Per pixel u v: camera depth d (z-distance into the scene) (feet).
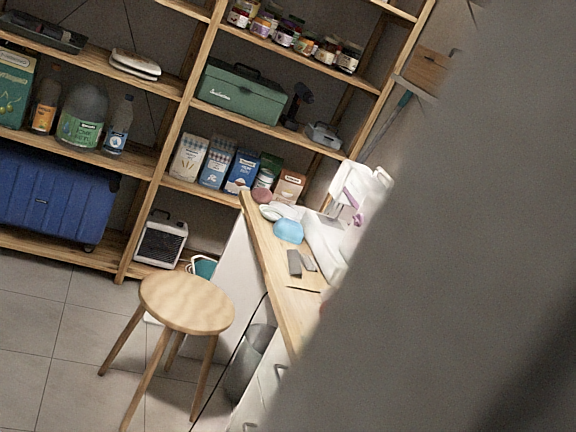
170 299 5.772
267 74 8.564
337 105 9.029
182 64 8.209
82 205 7.748
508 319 0.410
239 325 7.368
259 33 7.280
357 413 0.619
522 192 0.433
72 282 7.821
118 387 6.449
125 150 8.087
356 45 7.625
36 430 5.510
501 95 0.551
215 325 5.695
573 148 0.400
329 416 0.670
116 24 7.804
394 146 7.284
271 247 5.495
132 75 7.184
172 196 9.135
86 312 7.380
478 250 0.460
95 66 6.823
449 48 6.755
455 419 0.429
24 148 7.553
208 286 6.306
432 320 0.487
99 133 7.450
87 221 7.869
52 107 7.181
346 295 0.716
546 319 0.380
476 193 0.543
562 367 0.403
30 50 6.854
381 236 0.680
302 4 8.209
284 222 5.819
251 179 8.227
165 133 8.509
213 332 5.643
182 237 8.472
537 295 0.392
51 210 7.683
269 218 6.026
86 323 7.190
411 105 7.189
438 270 0.563
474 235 0.529
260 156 8.762
